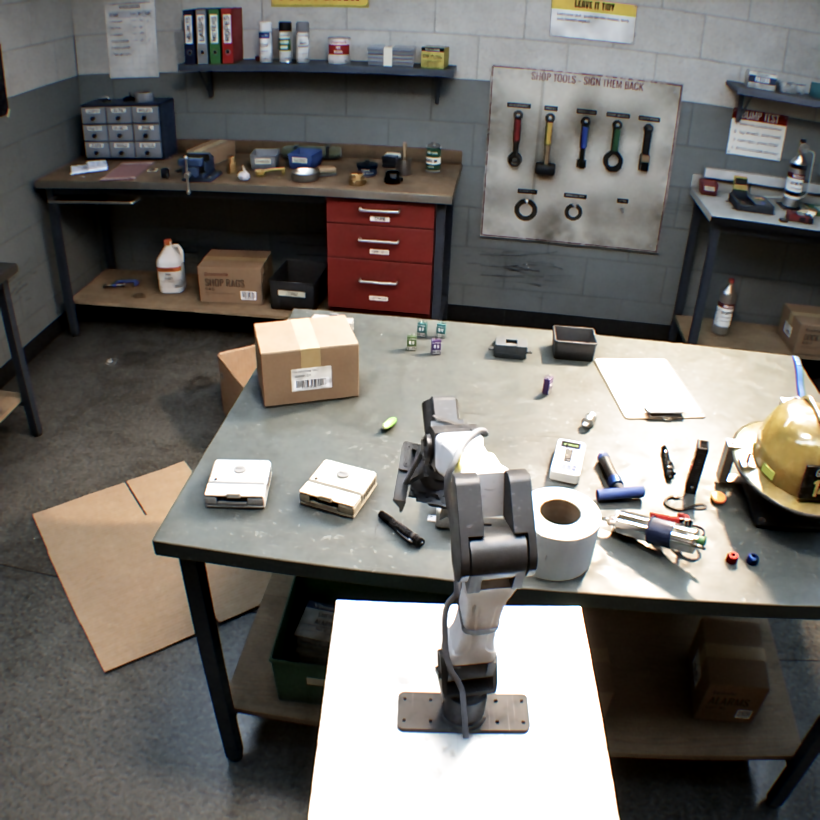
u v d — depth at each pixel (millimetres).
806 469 1390
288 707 1853
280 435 1766
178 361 3797
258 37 3620
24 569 2476
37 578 2442
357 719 1085
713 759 1732
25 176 3493
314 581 2063
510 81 3570
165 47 3691
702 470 1579
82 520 2708
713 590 1361
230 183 3408
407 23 3506
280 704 1859
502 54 3527
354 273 3594
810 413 1452
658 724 1819
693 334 3659
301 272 4080
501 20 3442
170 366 3751
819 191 3565
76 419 3305
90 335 4020
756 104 3458
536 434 1806
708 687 1761
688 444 1786
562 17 3389
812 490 1403
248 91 3772
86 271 4244
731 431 1840
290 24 3459
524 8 3398
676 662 2000
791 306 3792
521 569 854
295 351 1810
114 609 2345
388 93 3699
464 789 985
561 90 3558
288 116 3819
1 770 1787
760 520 1519
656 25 3345
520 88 3581
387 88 3686
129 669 2149
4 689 2025
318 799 963
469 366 2081
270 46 3501
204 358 3832
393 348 2156
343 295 3661
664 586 1372
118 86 3825
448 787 987
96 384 3575
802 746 1651
